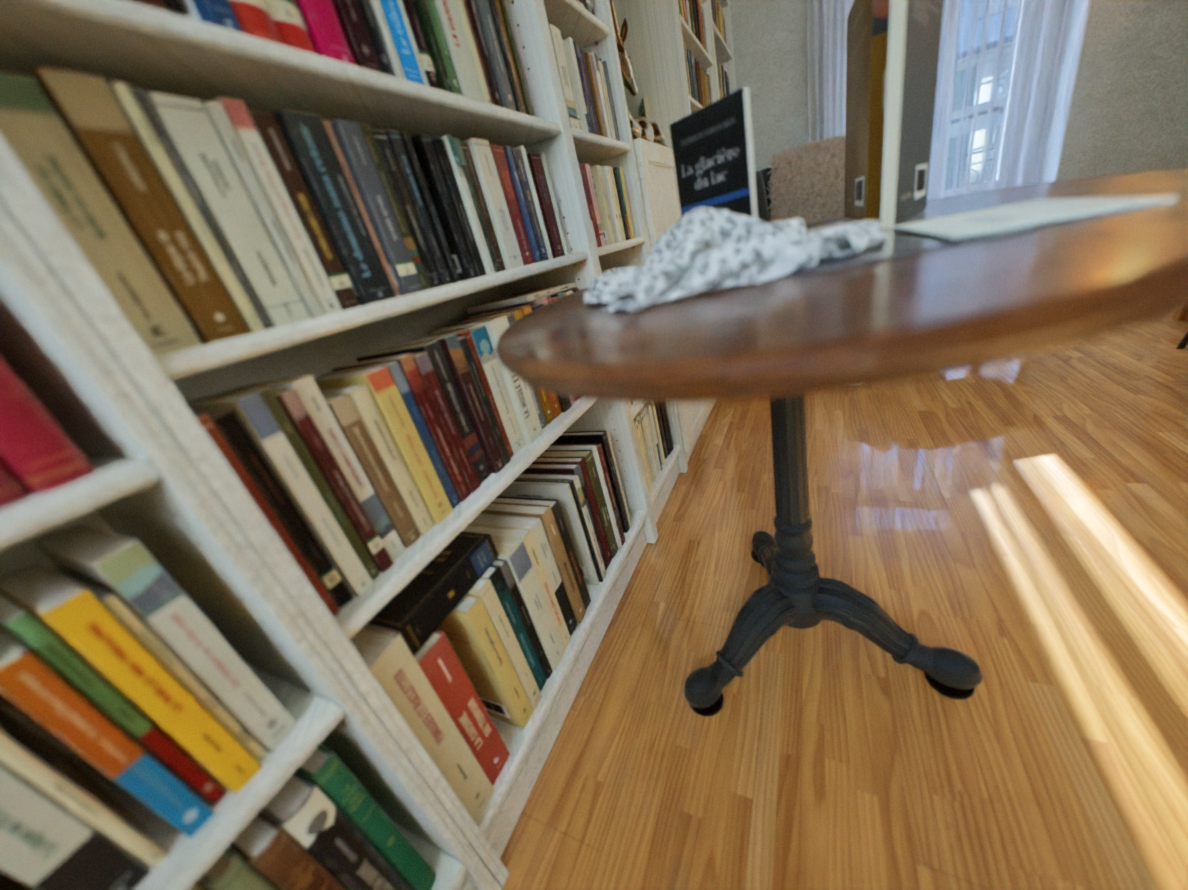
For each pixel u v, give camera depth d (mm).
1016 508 1042
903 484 1219
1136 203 268
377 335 750
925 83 474
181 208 346
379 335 753
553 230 855
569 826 672
